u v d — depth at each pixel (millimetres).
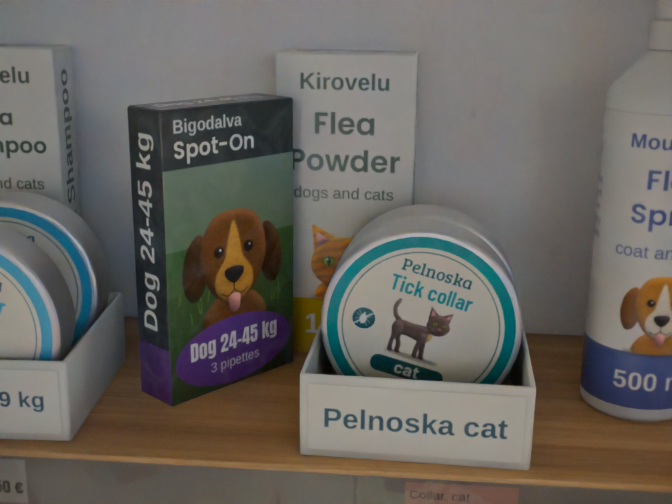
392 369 561
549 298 717
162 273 568
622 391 573
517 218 702
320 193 645
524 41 667
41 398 537
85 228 624
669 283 549
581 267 708
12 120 651
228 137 579
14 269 524
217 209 584
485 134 687
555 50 666
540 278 714
